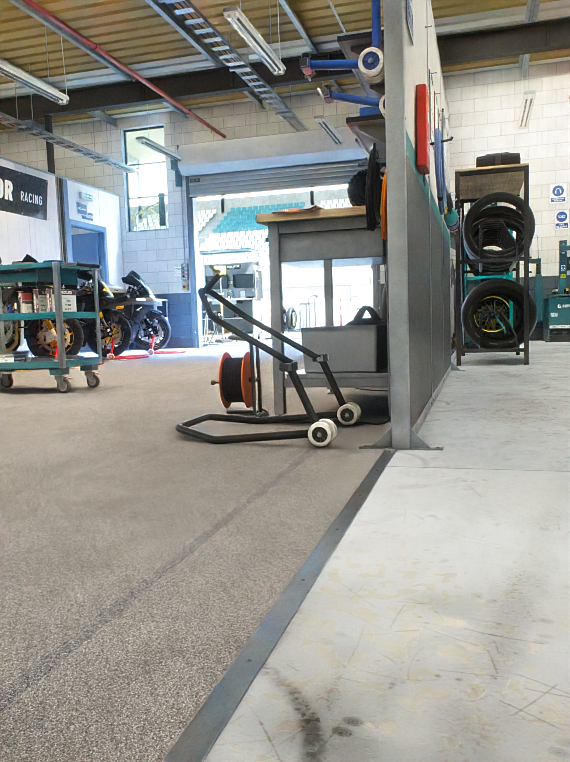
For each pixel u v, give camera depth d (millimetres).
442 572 1168
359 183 2791
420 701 779
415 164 2547
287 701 788
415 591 1091
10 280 4608
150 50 9282
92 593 1125
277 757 688
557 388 3905
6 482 1962
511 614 996
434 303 3535
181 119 11906
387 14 2131
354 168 11067
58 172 12671
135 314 9864
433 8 8337
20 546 1381
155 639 953
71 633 981
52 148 10484
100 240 11901
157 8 7708
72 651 926
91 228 11495
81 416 3358
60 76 10128
